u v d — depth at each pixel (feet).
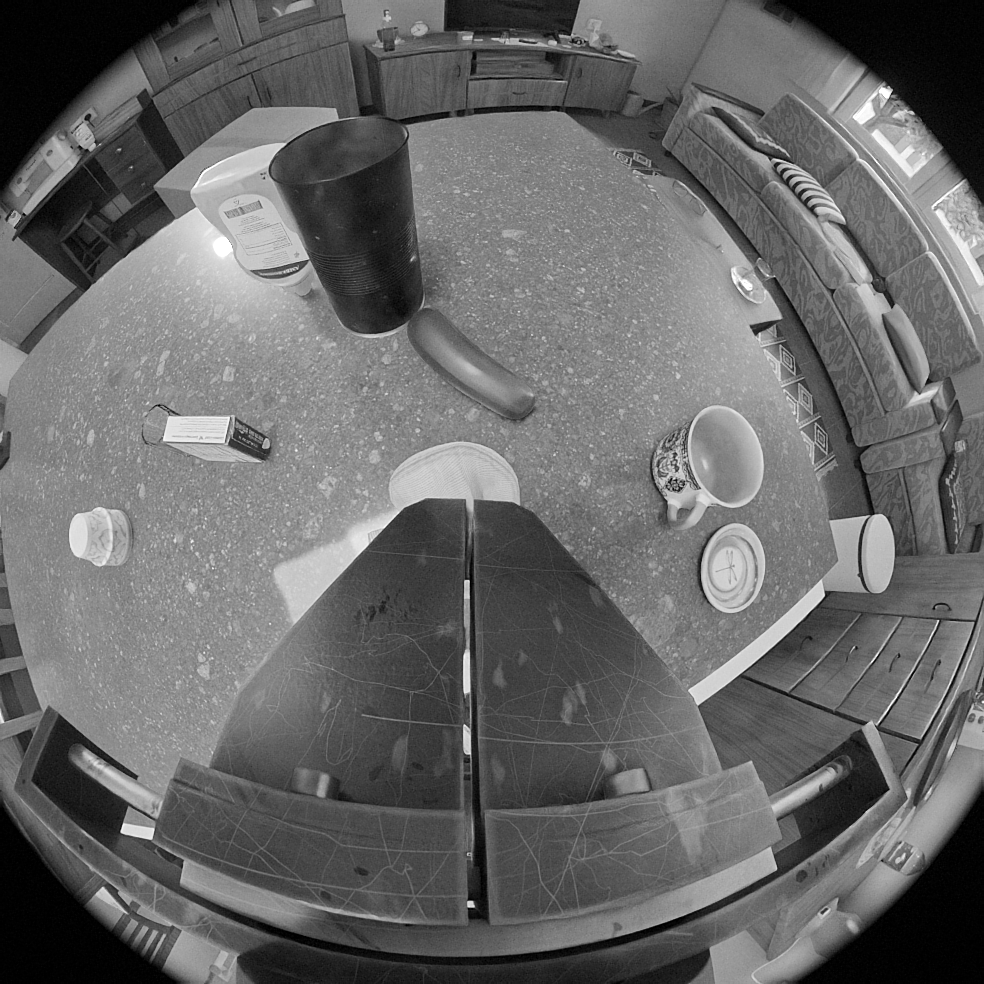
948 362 2.279
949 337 2.089
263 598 1.012
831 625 2.802
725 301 1.311
